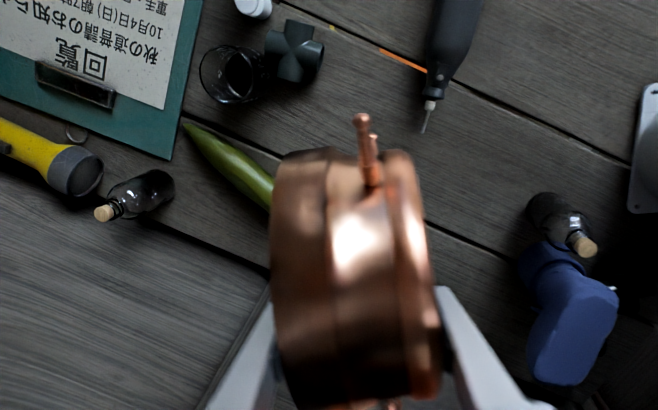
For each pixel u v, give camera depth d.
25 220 0.406
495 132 0.385
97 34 0.391
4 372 0.273
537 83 0.365
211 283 0.448
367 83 0.384
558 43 0.351
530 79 0.365
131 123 0.422
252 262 0.474
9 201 0.421
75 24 0.390
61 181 0.403
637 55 0.346
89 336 0.324
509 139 0.386
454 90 0.376
